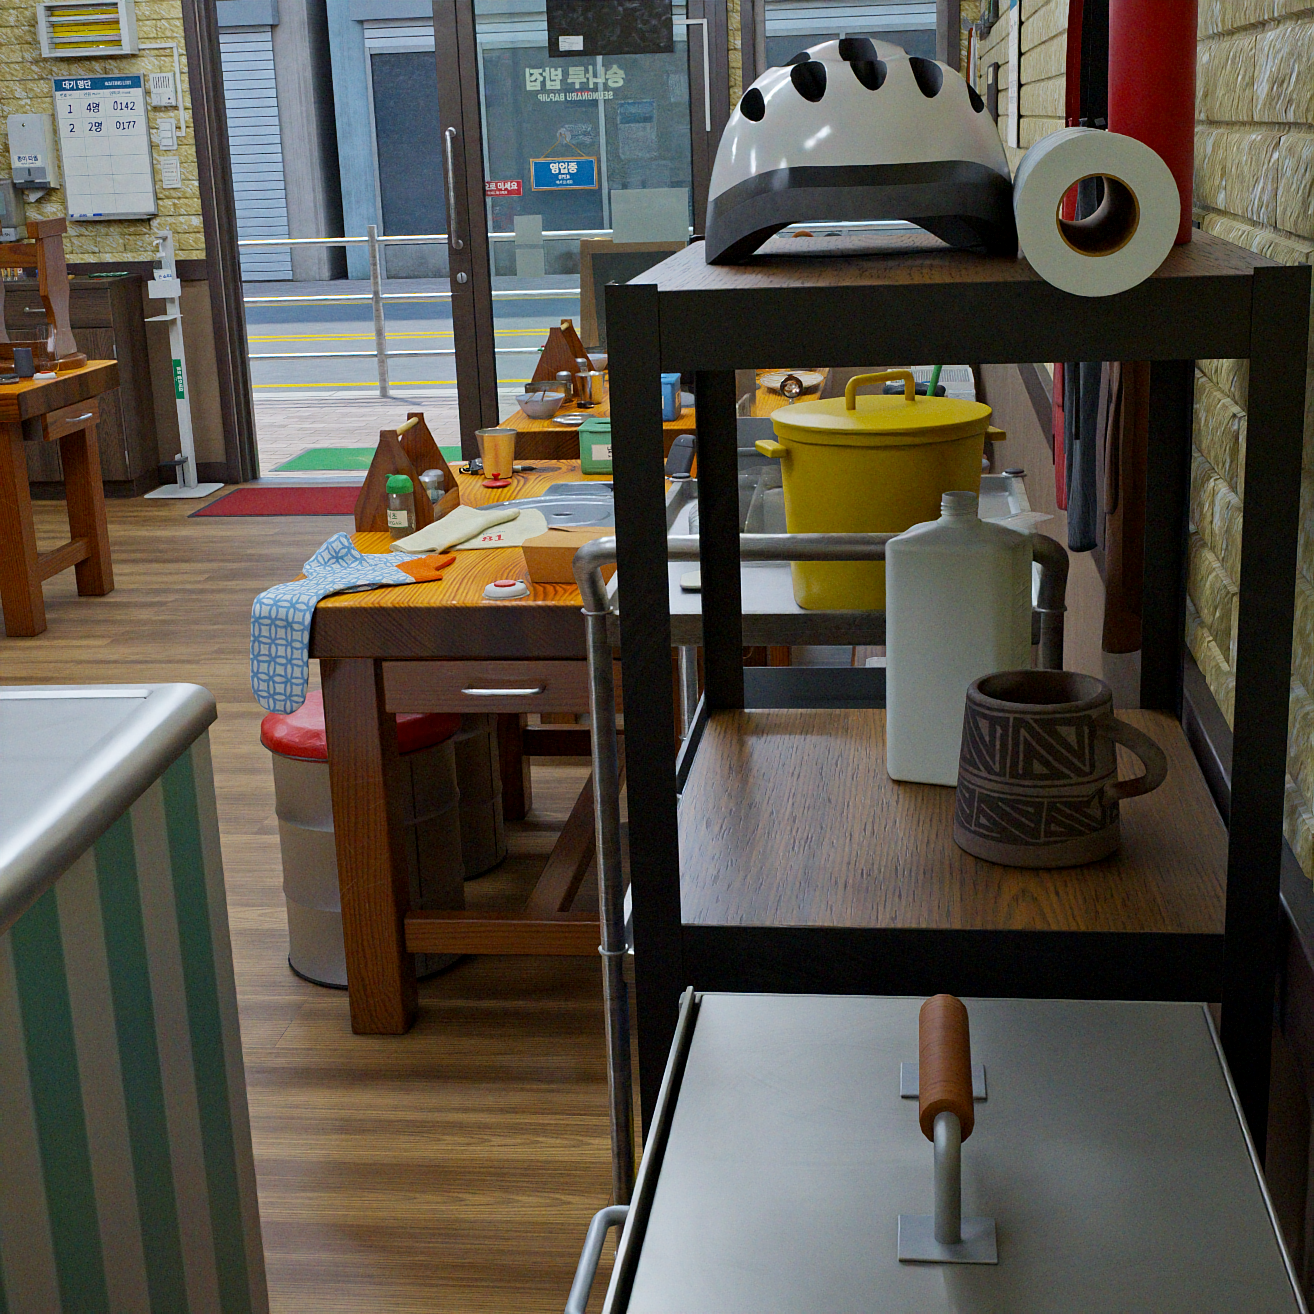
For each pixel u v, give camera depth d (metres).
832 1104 1.001
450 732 3.208
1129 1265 0.852
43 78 7.671
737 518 1.569
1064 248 0.975
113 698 1.698
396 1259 2.454
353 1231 2.520
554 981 3.234
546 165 7.523
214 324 7.830
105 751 1.532
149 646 5.479
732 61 7.325
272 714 3.242
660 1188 0.928
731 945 1.181
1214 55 1.548
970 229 1.303
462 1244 2.482
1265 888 1.127
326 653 2.824
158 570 6.445
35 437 5.587
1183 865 1.243
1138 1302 0.826
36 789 1.466
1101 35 2.019
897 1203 0.908
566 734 3.952
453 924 3.022
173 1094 1.622
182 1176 1.642
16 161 7.658
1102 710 1.238
